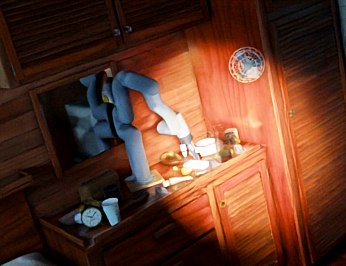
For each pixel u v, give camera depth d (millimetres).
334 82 3030
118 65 2858
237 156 2799
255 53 2645
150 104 2749
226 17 2799
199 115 3255
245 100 2931
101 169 2863
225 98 3055
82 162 2763
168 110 2749
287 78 2775
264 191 2963
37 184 2642
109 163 2890
